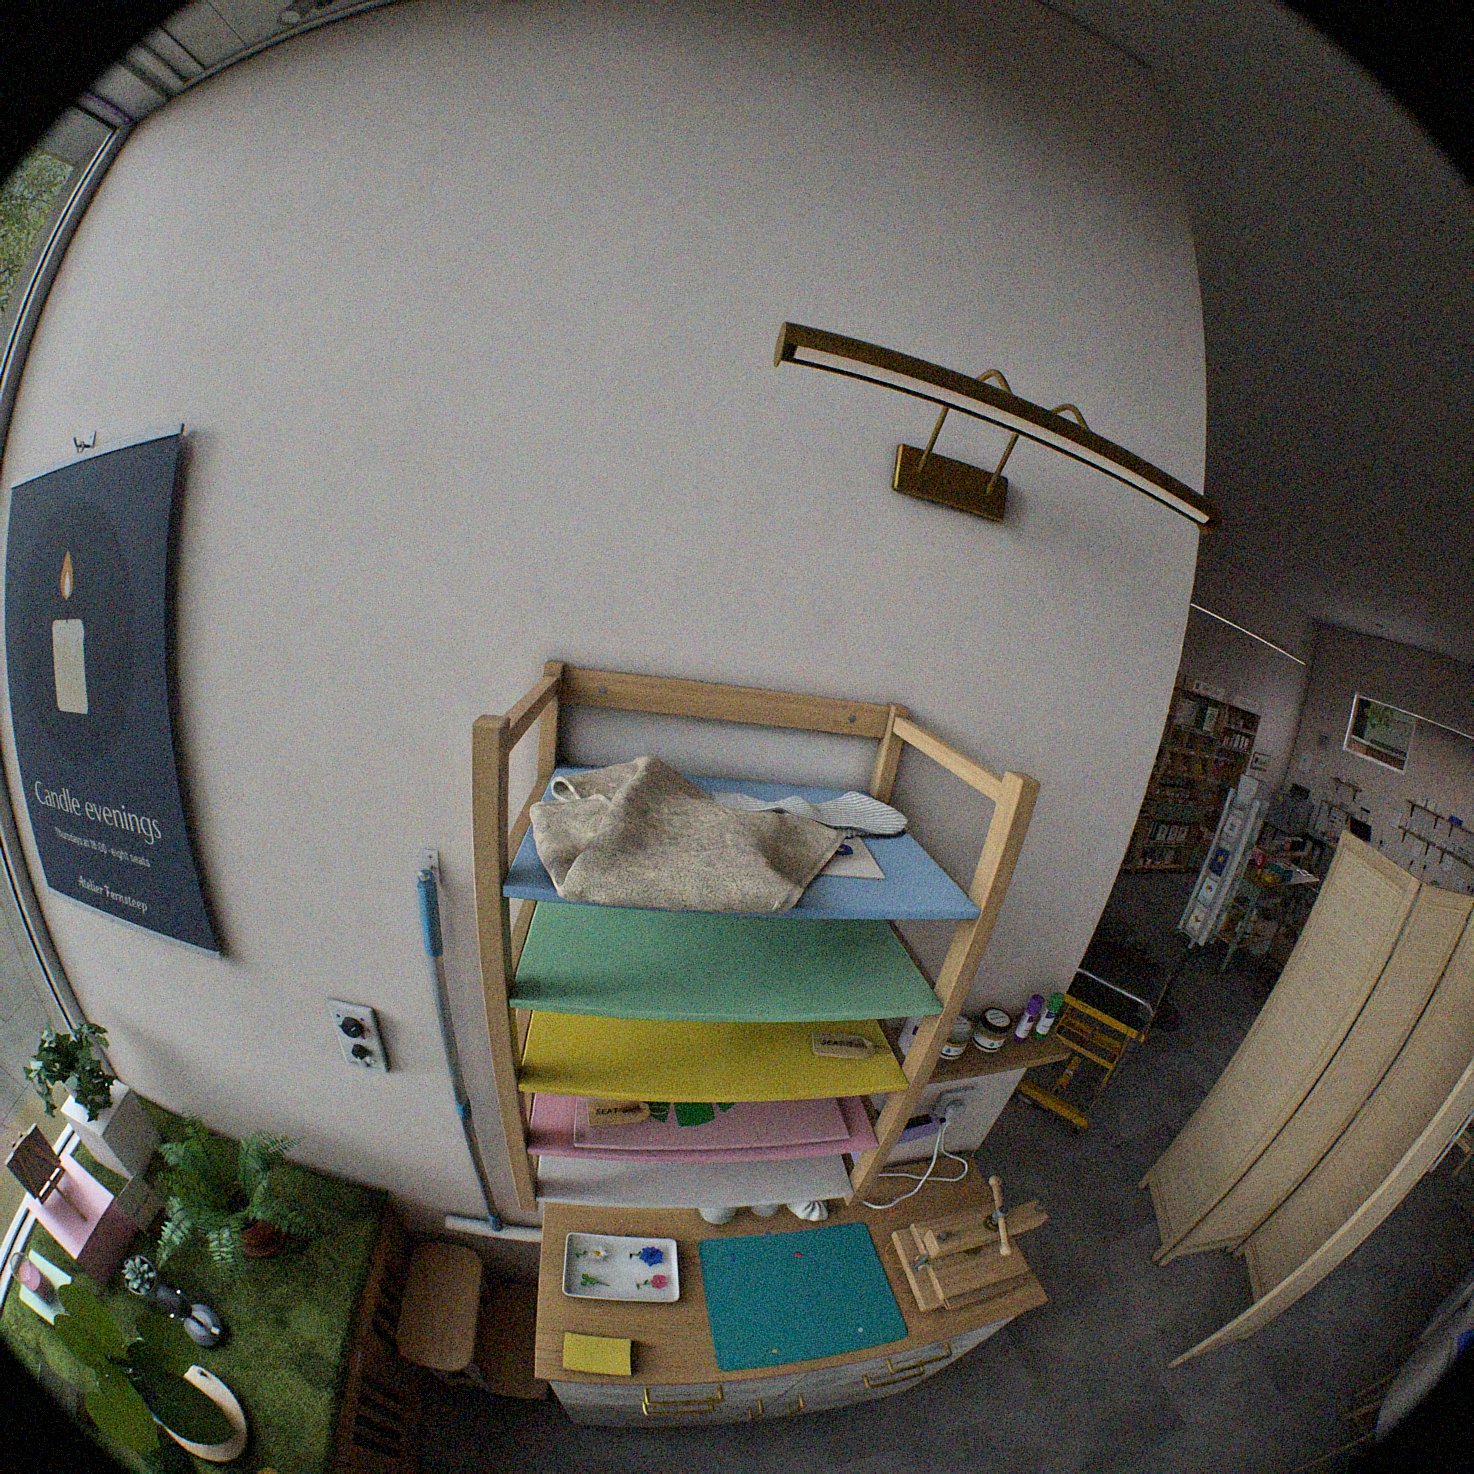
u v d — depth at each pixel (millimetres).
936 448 622
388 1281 784
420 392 513
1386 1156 631
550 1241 760
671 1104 580
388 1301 747
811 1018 472
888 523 644
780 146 457
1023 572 686
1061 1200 1620
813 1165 629
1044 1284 1253
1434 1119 389
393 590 581
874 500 633
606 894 385
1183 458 662
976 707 735
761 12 336
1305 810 5021
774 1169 618
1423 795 3350
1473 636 2026
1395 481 1367
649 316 528
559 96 381
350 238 411
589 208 465
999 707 740
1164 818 4848
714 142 446
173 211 268
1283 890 3150
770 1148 544
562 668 619
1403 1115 647
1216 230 802
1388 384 836
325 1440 261
